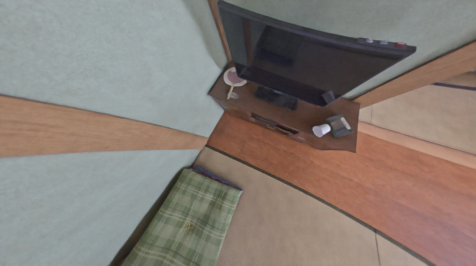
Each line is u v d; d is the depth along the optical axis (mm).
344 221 1016
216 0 661
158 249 778
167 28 520
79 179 482
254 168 1138
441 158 1233
